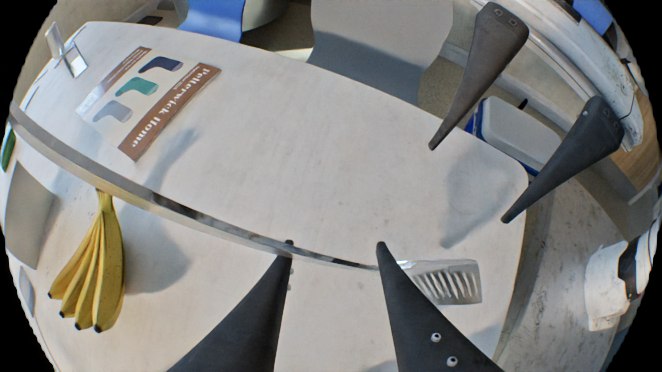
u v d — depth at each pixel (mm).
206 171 316
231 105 367
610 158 1155
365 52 746
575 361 237
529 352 260
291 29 1683
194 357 51
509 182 342
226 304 249
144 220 280
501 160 359
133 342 212
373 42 710
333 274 273
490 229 306
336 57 789
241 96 377
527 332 275
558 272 316
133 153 315
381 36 686
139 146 321
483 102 968
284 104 373
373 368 229
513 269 283
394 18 627
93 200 283
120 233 246
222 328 62
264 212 298
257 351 57
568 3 73
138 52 426
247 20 1318
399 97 784
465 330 249
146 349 212
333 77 406
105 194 238
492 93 1548
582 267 319
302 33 1662
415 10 586
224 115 358
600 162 1248
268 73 403
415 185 327
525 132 865
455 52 1589
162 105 357
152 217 283
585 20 69
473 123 991
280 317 78
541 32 93
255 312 70
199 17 922
